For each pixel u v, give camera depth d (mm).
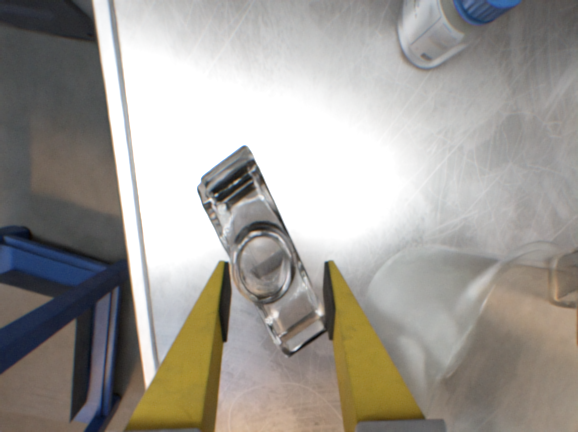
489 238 291
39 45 960
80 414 1118
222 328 167
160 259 260
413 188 271
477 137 267
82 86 998
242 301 278
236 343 287
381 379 139
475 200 280
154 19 220
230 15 224
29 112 999
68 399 997
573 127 275
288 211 263
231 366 292
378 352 148
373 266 285
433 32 204
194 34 225
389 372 141
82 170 1056
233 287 274
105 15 216
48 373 969
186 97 234
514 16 247
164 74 228
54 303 729
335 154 257
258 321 284
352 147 257
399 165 265
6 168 1029
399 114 255
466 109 260
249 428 311
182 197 251
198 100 235
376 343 151
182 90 232
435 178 271
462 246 290
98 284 887
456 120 261
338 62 240
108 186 1077
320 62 239
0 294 895
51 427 1271
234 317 281
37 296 908
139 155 239
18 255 965
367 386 136
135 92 229
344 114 250
